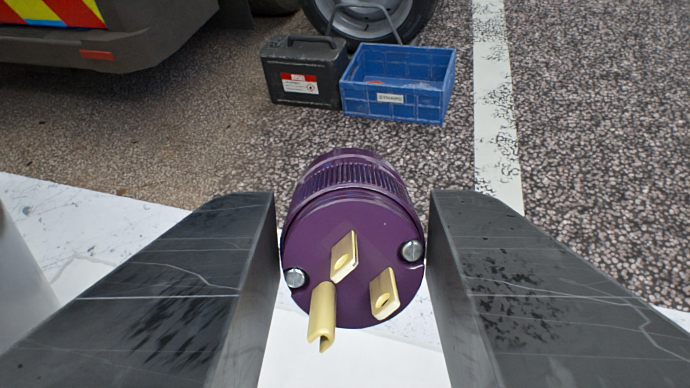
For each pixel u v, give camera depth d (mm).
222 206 112
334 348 370
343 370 357
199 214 109
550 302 80
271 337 382
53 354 70
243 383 84
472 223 103
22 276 295
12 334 274
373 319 120
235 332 79
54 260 461
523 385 64
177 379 66
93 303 81
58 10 1596
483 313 77
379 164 145
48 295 336
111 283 86
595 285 84
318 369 360
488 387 69
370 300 118
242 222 105
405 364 355
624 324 75
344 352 367
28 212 512
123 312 79
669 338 72
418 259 118
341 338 375
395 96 1846
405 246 115
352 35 2185
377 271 116
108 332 74
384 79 2137
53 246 474
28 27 1723
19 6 1636
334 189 118
